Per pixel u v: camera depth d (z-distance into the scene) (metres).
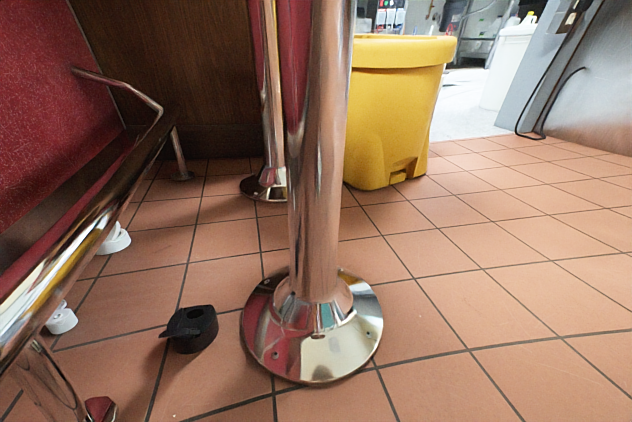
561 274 0.625
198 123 1.074
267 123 0.812
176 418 0.393
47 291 0.295
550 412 0.414
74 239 0.348
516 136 1.377
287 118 0.314
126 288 0.573
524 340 0.494
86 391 0.427
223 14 0.935
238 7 0.935
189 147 1.098
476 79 2.772
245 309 0.514
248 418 0.390
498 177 1.013
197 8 0.917
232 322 0.504
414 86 0.784
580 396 0.434
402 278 0.597
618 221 0.792
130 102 1.002
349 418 0.390
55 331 0.494
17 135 0.582
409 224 0.766
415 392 0.418
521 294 0.574
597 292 0.589
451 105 1.945
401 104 0.800
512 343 0.488
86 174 0.796
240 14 0.943
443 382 0.431
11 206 0.544
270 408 0.398
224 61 0.994
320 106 0.294
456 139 1.363
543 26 1.300
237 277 0.593
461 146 1.282
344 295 0.485
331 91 0.289
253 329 0.476
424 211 0.823
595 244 0.711
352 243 0.692
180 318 0.470
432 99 0.851
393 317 0.516
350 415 0.393
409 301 0.547
